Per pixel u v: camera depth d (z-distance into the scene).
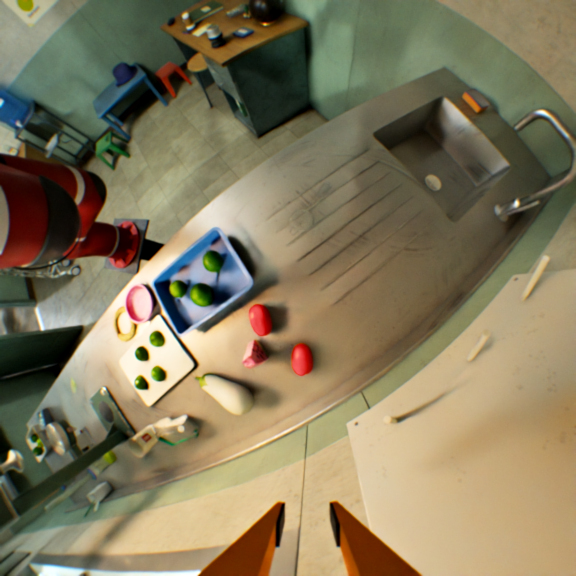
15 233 0.086
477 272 0.428
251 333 0.512
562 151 0.341
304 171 0.516
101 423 0.566
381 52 0.629
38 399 1.272
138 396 0.545
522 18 0.205
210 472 0.420
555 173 0.399
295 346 0.474
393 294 0.478
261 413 0.499
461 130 0.518
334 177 0.507
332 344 0.489
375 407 0.311
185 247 0.543
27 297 1.695
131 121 1.706
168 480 0.452
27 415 1.090
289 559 0.129
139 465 0.540
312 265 0.503
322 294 0.497
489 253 0.449
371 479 0.180
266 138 1.485
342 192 0.503
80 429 0.583
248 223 0.525
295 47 0.865
